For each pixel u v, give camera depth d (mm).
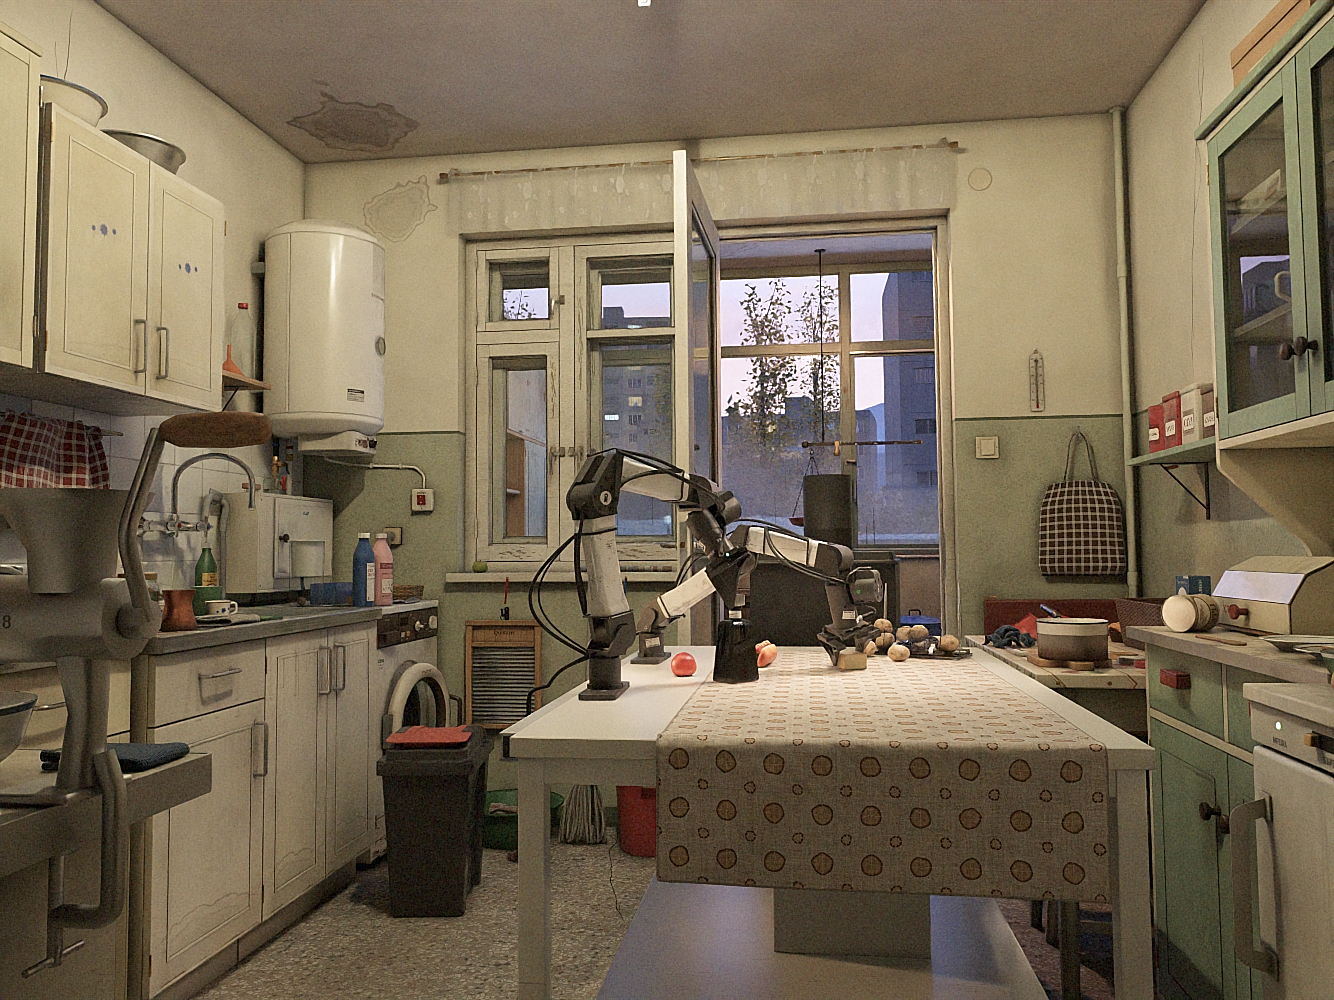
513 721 3871
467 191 4059
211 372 2908
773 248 5375
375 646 3285
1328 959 1158
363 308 3703
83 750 719
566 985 2431
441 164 4080
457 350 4028
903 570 5501
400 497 4027
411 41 3170
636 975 1926
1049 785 1390
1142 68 3388
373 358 3741
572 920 2859
